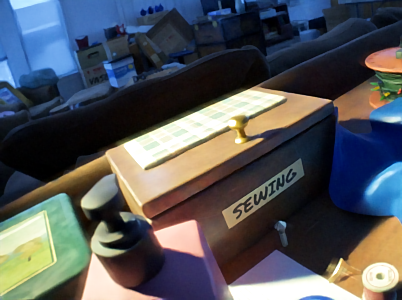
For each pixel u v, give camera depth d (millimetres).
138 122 680
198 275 145
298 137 350
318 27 4986
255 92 453
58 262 215
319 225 335
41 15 3779
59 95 3844
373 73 917
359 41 870
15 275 207
